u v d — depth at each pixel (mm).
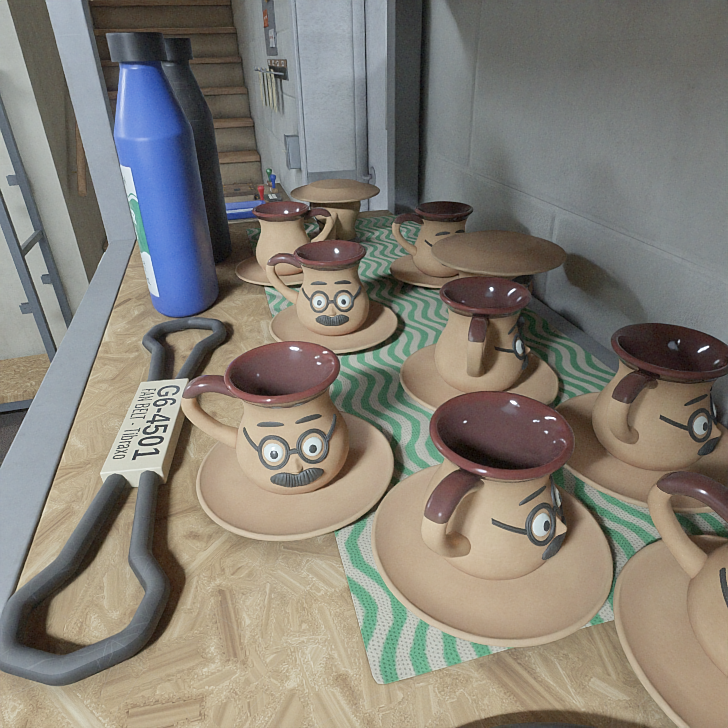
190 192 482
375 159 1766
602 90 423
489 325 348
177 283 499
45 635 235
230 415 377
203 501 289
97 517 282
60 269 2689
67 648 230
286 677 217
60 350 468
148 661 224
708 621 200
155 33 438
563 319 498
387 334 452
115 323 514
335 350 430
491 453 267
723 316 347
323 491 299
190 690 213
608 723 199
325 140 1793
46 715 206
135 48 433
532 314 507
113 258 684
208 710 207
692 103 347
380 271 617
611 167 426
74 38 638
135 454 321
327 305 439
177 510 299
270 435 274
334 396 393
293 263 448
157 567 252
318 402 275
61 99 2768
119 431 342
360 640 230
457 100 670
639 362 276
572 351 443
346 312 443
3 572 265
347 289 442
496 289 382
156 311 536
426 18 723
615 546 269
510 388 385
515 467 269
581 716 201
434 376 402
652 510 219
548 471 208
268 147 3003
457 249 451
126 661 224
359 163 1844
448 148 716
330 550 272
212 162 610
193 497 307
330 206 662
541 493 227
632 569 244
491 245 447
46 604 249
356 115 1770
